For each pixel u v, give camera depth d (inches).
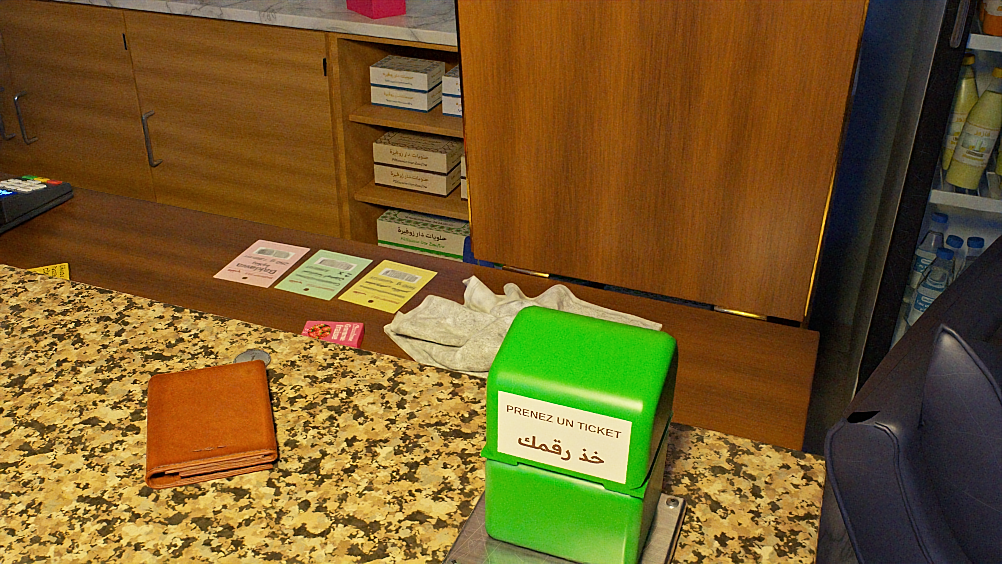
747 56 35.35
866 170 93.00
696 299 42.77
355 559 21.38
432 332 38.24
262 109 94.19
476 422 25.81
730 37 35.15
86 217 49.93
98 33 97.16
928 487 22.50
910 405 22.40
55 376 27.34
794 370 38.51
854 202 94.91
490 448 19.93
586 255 43.55
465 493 23.34
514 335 19.70
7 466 23.88
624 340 19.35
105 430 25.23
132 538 21.80
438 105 95.82
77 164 106.99
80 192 52.71
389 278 44.62
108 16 95.68
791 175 37.54
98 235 48.12
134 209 50.87
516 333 19.73
